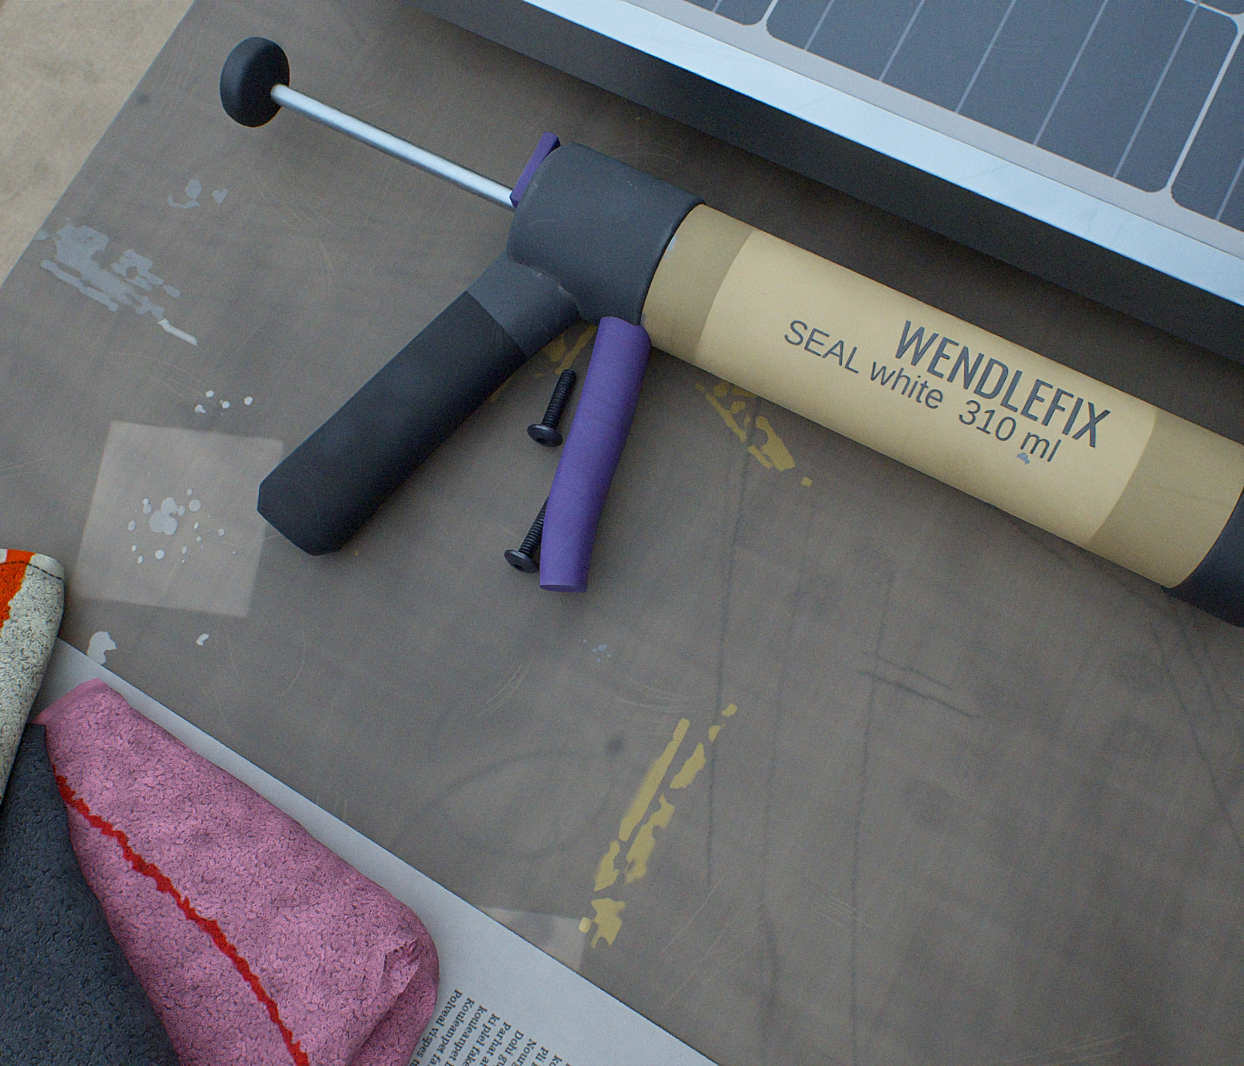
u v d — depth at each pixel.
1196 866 0.417
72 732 0.429
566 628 0.447
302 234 0.491
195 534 0.463
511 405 0.469
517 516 0.458
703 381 0.467
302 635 0.451
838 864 0.423
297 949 0.390
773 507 0.454
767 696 0.438
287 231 0.491
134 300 0.487
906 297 0.422
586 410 0.430
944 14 0.431
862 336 0.409
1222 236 0.406
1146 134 0.416
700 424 0.463
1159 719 0.429
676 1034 0.412
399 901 0.412
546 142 0.449
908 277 0.473
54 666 0.452
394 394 0.434
